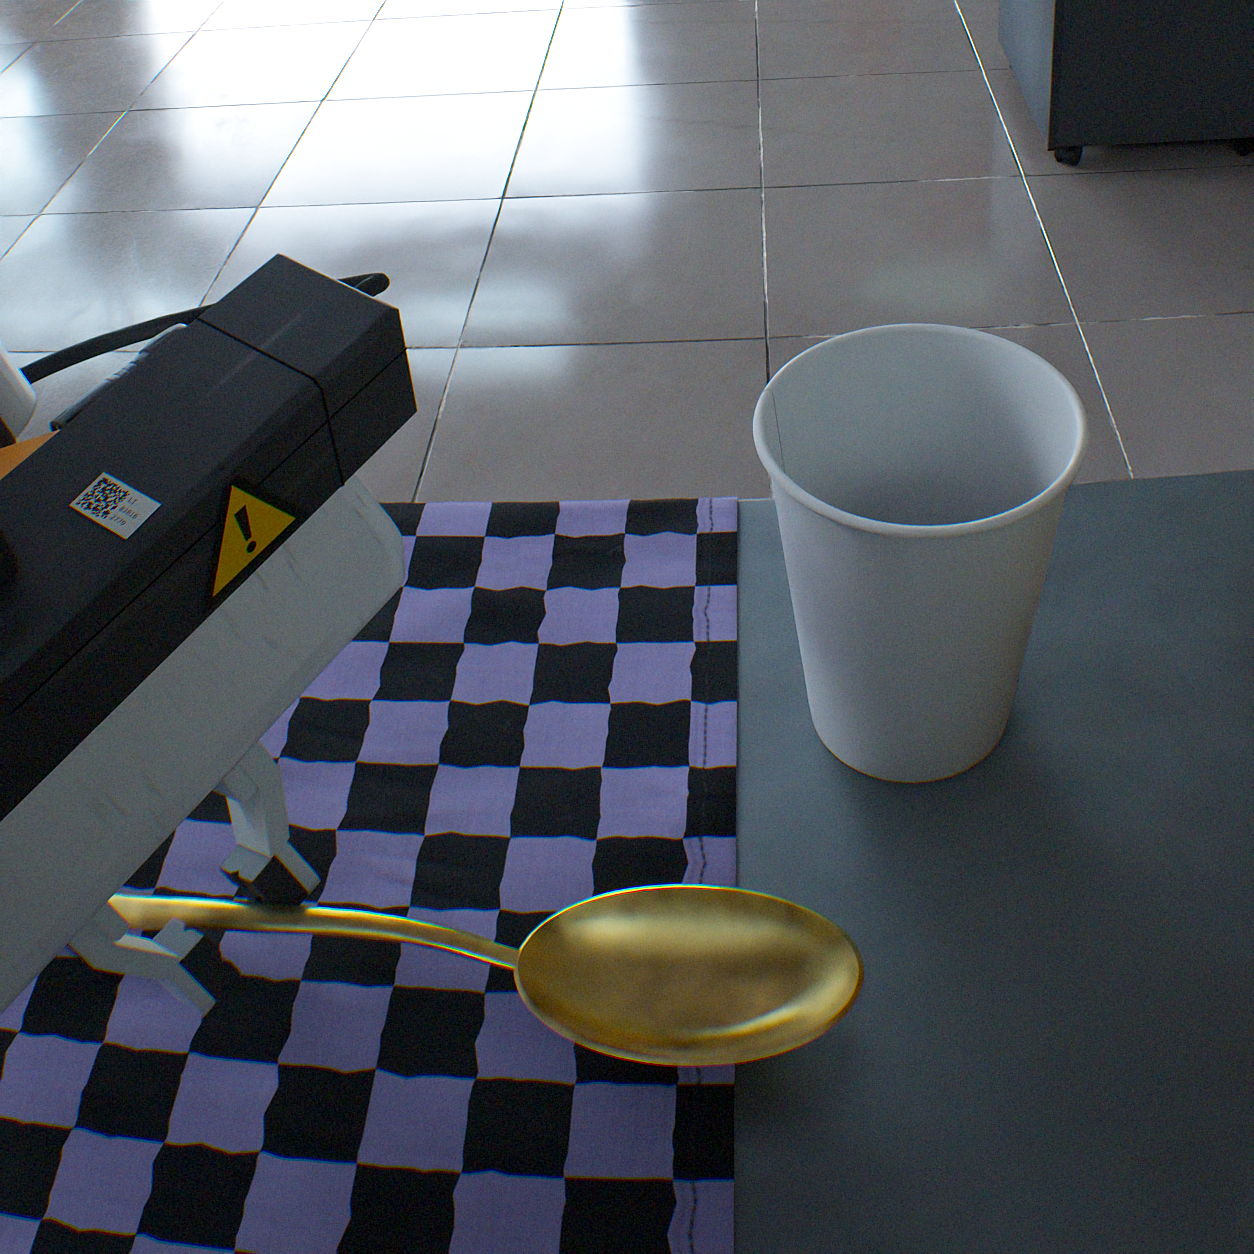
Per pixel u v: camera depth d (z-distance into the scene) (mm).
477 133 2502
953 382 388
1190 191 2154
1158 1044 291
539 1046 303
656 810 368
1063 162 2268
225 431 206
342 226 2222
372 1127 283
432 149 2455
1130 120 2191
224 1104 287
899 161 2308
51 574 182
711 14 2953
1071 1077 286
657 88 2630
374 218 2241
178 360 219
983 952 320
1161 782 363
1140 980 307
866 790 371
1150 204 2126
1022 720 389
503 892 345
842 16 2900
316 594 336
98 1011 308
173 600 197
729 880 346
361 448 231
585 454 1676
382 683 415
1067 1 2103
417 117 2580
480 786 378
